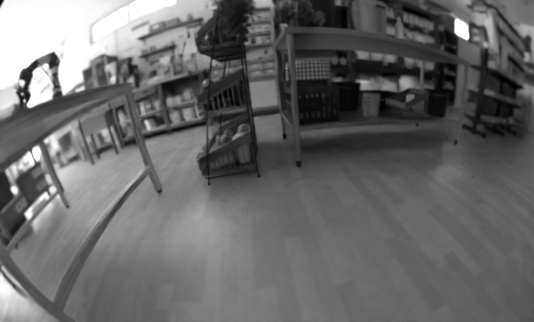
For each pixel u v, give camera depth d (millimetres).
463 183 976
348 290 540
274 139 1878
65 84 1786
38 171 853
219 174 1307
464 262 519
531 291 256
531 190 749
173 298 506
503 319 254
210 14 2287
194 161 1563
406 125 2175
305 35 950
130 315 401
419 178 1081
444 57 1125
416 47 1010
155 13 1959
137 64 2248
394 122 1298
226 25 666
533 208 603
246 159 1189
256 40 2703
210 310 486
